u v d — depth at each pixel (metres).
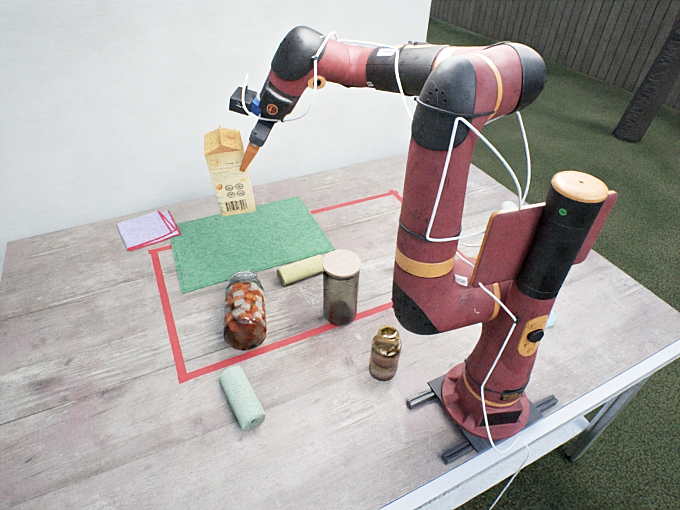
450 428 1.001
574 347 1.192
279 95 0.873
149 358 1.127
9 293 1.288
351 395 1.062
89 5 1.233
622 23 5.376
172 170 1.654
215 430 0.982
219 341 1.177
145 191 1.655
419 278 0.735
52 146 1.412
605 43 5.647
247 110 0.920
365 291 1.340
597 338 1.219
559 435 1.697
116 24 1.292
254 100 0.946
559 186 0.634
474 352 0.939
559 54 6.308
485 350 0.893
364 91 1.826
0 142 1.335
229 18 1.425
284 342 1.181
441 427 1.003
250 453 0.944
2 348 1.133
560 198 0.635
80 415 0.996
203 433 0.975
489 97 0.579
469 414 0.975
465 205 1.727
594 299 1.339
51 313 1.233
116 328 1.199
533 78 0.627
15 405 1.008
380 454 0.950
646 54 5.224
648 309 1.311
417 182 0.651
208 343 1.170
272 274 1.388
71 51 1.280
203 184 1.749
